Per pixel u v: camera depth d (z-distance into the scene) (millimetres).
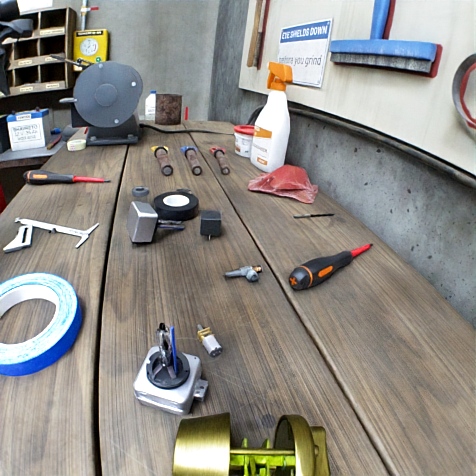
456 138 283
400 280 359
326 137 587
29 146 1143
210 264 344
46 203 424
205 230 378
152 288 296
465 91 253
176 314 270
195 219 433
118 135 783
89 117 636
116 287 289
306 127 659
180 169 618
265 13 743
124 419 174
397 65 332
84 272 299
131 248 351
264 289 317
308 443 126
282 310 292
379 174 451
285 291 324
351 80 454
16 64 1005
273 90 583
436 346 260
